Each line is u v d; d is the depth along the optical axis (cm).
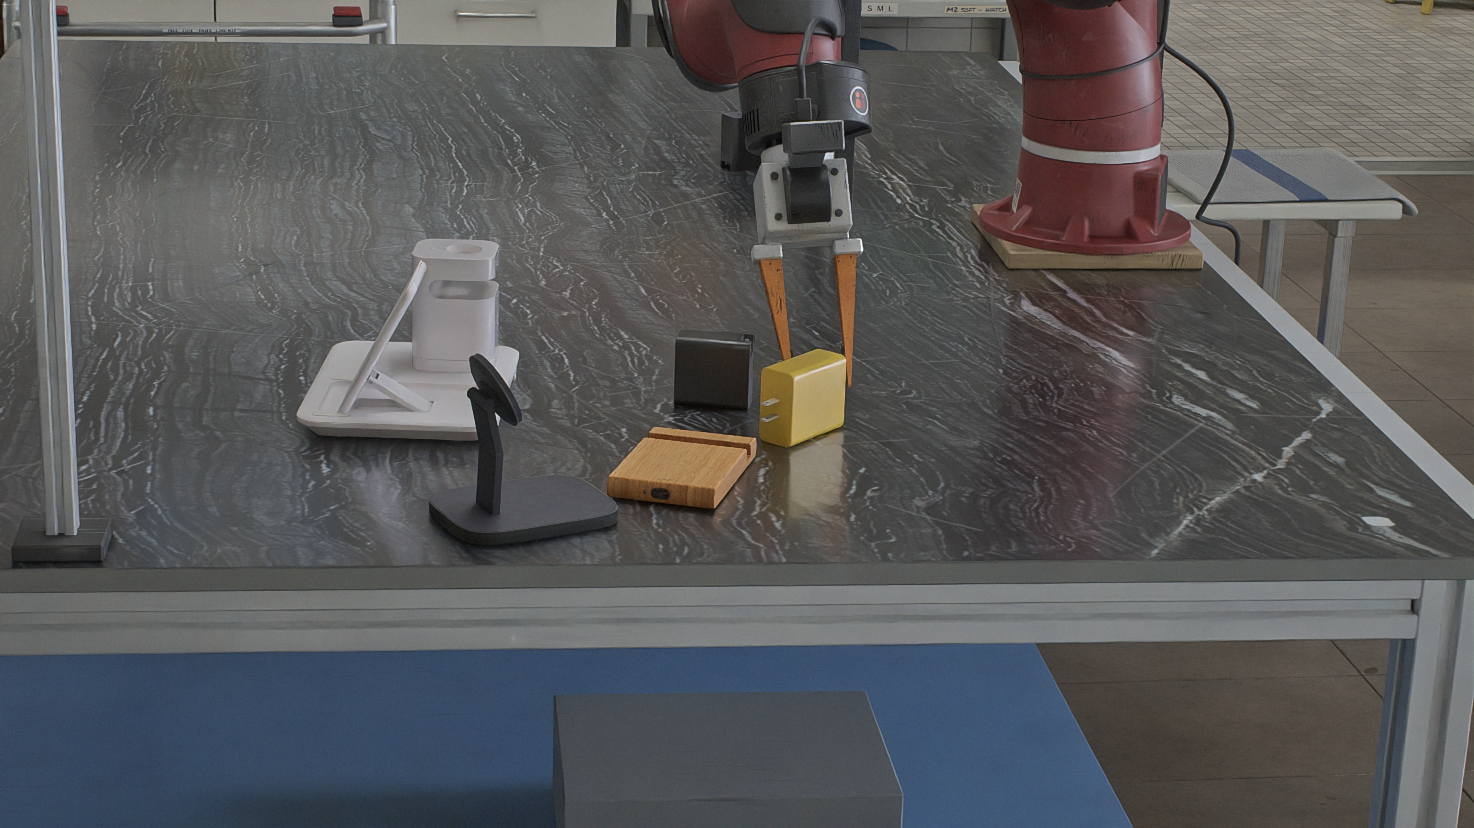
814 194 207.8
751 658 305.6
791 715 266.2
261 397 213.3
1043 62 259.5
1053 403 218.6
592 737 259.9
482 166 292.3
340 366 215.2
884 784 252.2
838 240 211.5
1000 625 187.1
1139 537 189.7
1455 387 494.7
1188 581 186.6
